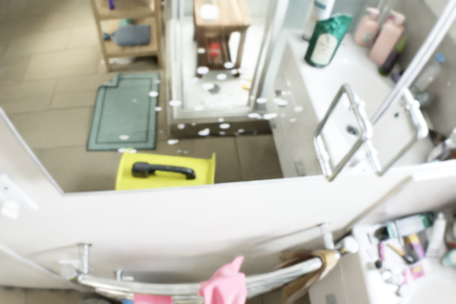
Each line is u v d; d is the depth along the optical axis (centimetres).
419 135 27.7
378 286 72.3
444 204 79.3
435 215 84.1
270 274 61.6
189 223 61.3
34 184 40.1
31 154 27.8
